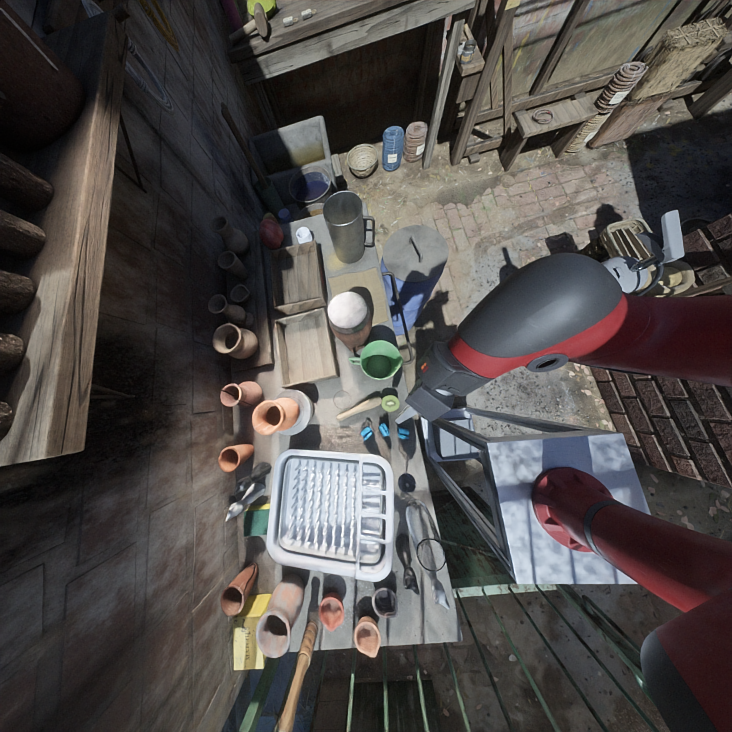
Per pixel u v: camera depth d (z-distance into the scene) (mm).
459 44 1150
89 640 265
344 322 390
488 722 997
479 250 1465
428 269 734
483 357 183
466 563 689
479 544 756
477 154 1585
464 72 1145
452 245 1503
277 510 454
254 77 1038
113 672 280
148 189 466
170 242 499
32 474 245
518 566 419
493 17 1165
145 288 418
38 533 241
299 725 1088
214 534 469
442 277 1466
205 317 565
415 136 1521
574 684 394
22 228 200
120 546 311
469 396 1289
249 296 594
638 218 1019
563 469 432
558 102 1613
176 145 579
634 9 1352
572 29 1329
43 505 248
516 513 437
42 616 235
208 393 527
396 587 447
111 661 279
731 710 134
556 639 1022
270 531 436
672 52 1076
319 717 980
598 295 121
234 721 1130
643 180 1406
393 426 512
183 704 352
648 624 989
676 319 145
